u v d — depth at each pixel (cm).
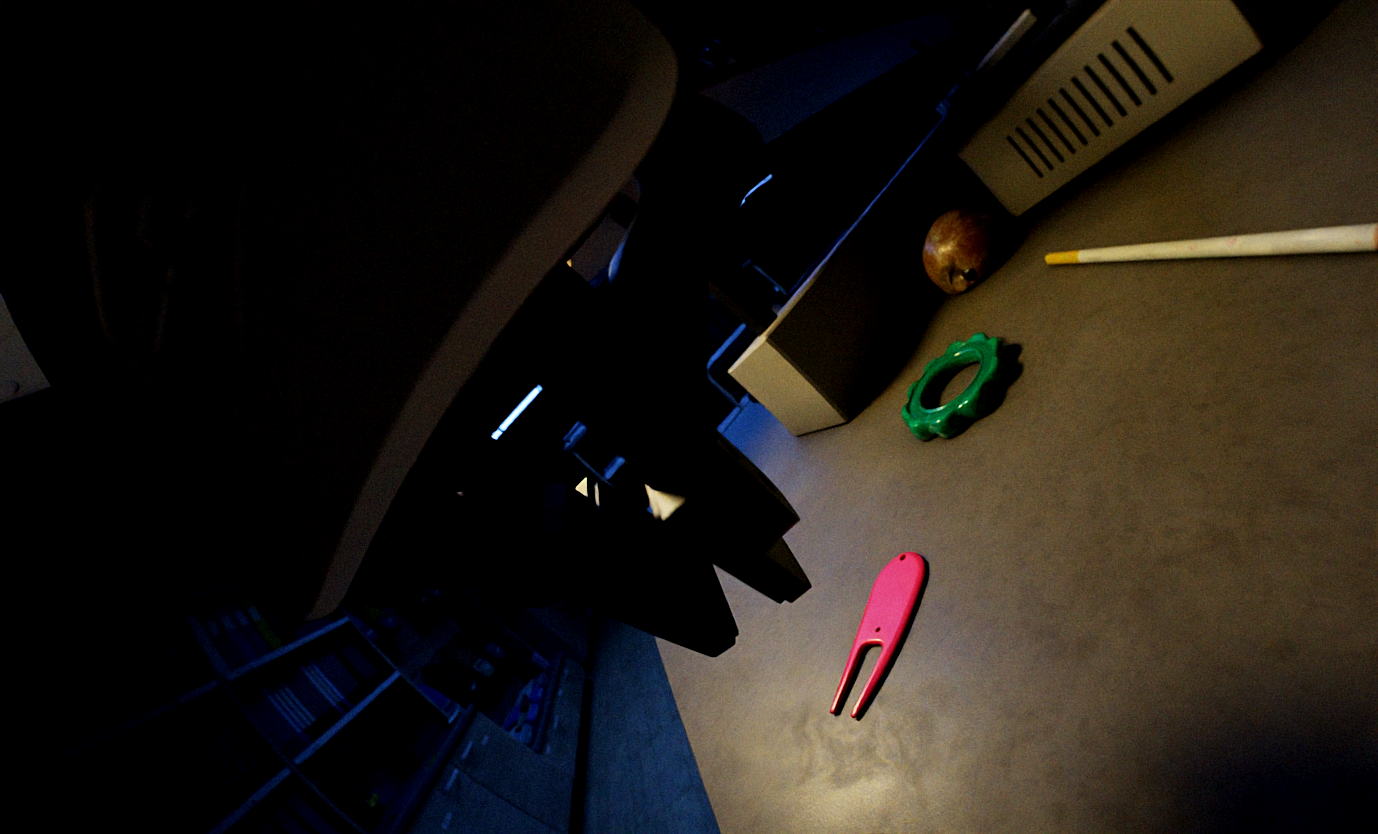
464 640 259.3
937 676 9.1
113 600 47.9
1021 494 10.6
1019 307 16.8
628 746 168.1
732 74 30.8
